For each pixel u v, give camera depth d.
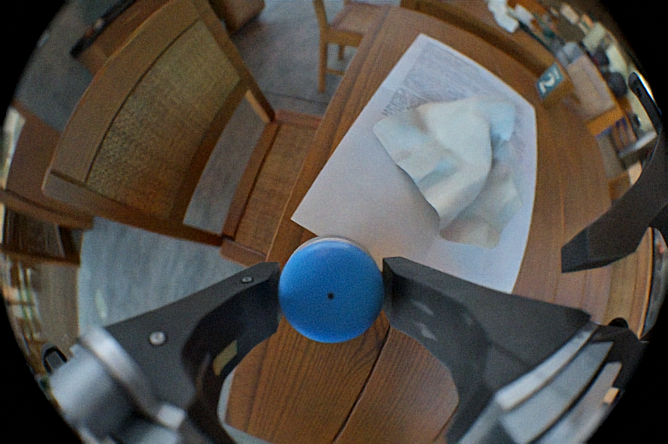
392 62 0.230
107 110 0.141
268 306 0.073
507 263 0.172
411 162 0.187
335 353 0.158
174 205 0.322
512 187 0.154
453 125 0.170
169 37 0.178
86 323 0.724
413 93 0.216
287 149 0.529
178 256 0.899
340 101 0.212
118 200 0.205
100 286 0.823
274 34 1.279
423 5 0.375
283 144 0.533
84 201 0.141
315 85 1.123
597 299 0.147
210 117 0.350
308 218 0.183
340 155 0.196
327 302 0.065
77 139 0.108
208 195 0.971
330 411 0.142
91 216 0.916
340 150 0.197
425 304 0.063
